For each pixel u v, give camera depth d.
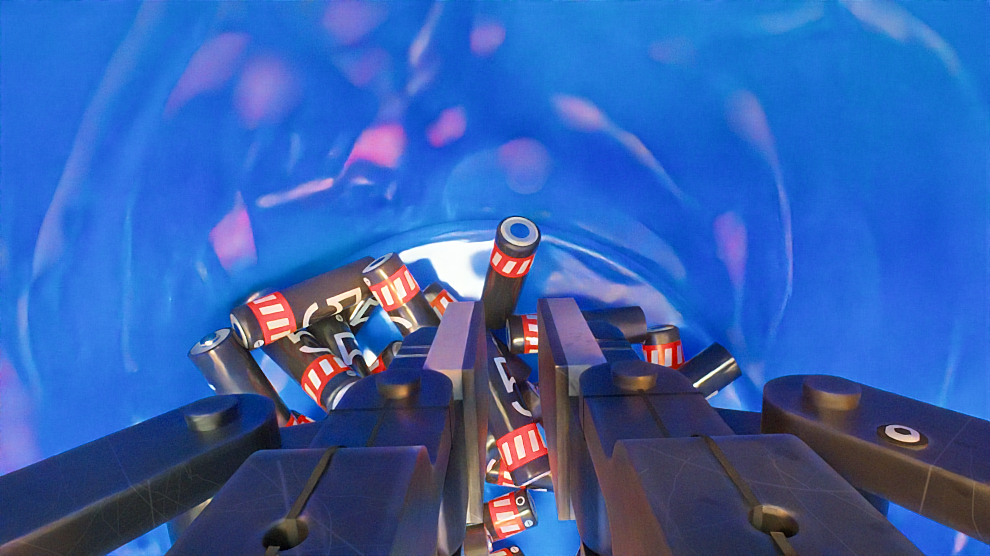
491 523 0.189
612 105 0.076
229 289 0.154
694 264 0.152
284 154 0.096
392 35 0.061
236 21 0.056
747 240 0.112
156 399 0.159
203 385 0.181
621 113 0.078
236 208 0.113
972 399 0.092
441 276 0.206
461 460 0.062
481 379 0.082
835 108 0.057
